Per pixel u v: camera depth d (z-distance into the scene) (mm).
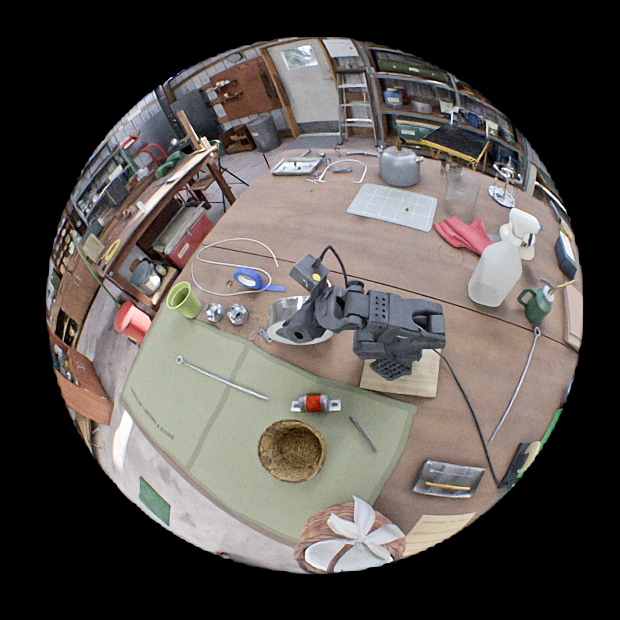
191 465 450
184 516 973
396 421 420
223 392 533
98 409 1374
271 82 2164
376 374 466
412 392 430
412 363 458
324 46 1326
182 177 1594
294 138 3094
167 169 1783
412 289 550
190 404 536
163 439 497
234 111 2886
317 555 226
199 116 2946
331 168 881
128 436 1398
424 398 429
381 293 310
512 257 337
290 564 693
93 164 1752
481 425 360
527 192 1546
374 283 582
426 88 1595
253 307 633
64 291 1884
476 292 463
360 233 669
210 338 617
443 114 1635
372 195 737
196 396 543
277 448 427
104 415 1445
